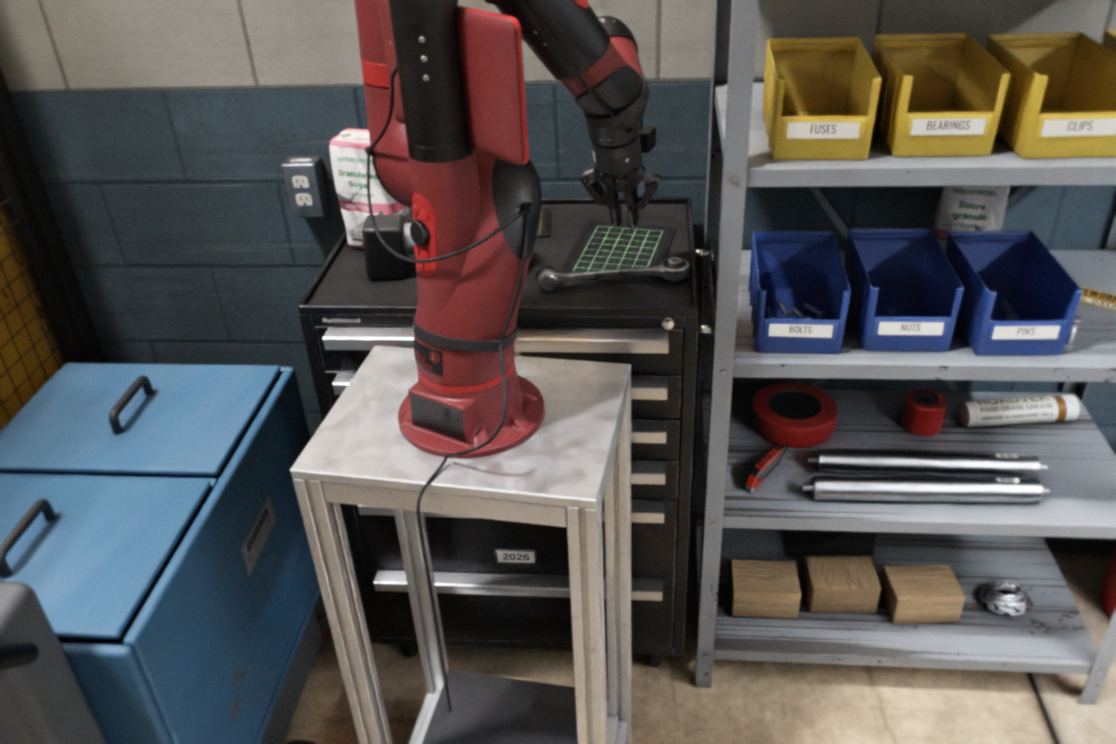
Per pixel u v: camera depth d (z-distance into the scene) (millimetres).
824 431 1989
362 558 1948
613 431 1324
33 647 1145
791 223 1974
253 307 2204
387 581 1935
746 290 1852
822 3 1734
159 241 2129
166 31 1867
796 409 2032
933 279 1729
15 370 2086
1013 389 2147
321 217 2061
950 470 1875
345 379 1677
